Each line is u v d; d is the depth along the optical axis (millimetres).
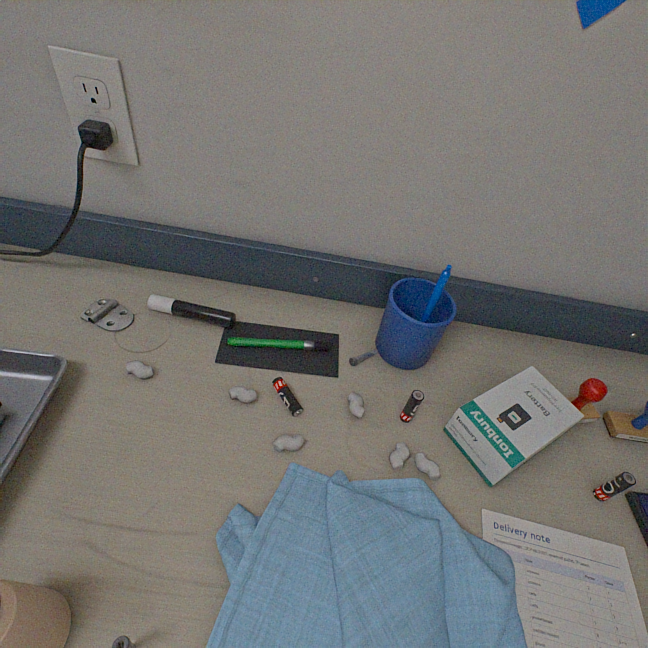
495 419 437
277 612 323
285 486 402
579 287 572
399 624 311
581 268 549
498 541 401
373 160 468
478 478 444
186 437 426
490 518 415
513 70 390
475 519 414
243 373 490
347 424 465
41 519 357
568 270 553
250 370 494
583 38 368
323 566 344
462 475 444
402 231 533
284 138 459
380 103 423
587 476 465
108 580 335
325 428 457
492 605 337
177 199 528
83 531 356
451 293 566
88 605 323
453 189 485
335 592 331
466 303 577
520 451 416
